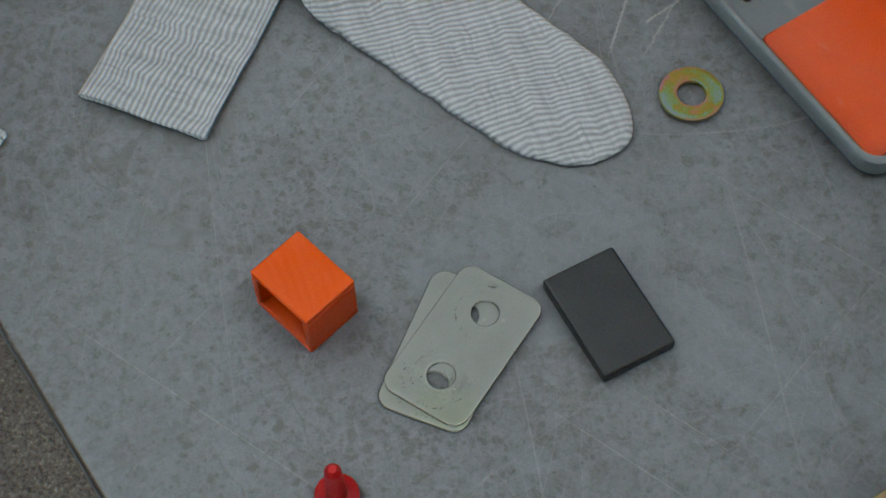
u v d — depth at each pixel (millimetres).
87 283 688
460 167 709
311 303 653
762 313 674
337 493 631
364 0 741
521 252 690
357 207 701
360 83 729
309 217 700
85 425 660
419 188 705
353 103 724
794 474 643
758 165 706
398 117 721
